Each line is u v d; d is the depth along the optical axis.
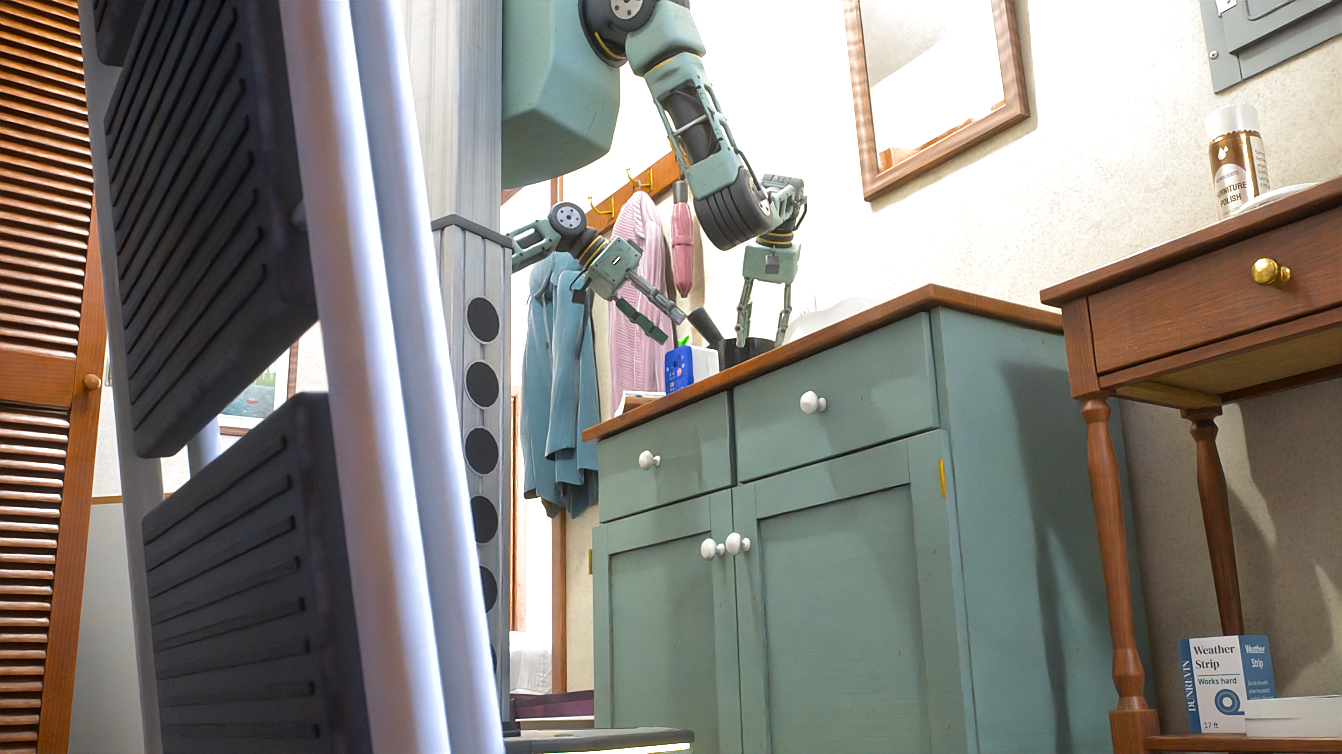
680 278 2.670
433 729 0.335
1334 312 1.184
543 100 1.618
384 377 0.352
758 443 1.802
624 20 1.653
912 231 2.156
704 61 2.836
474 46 1.594
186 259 0.493
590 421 3.006
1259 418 1.555
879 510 1.562
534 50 1.632
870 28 2.285
